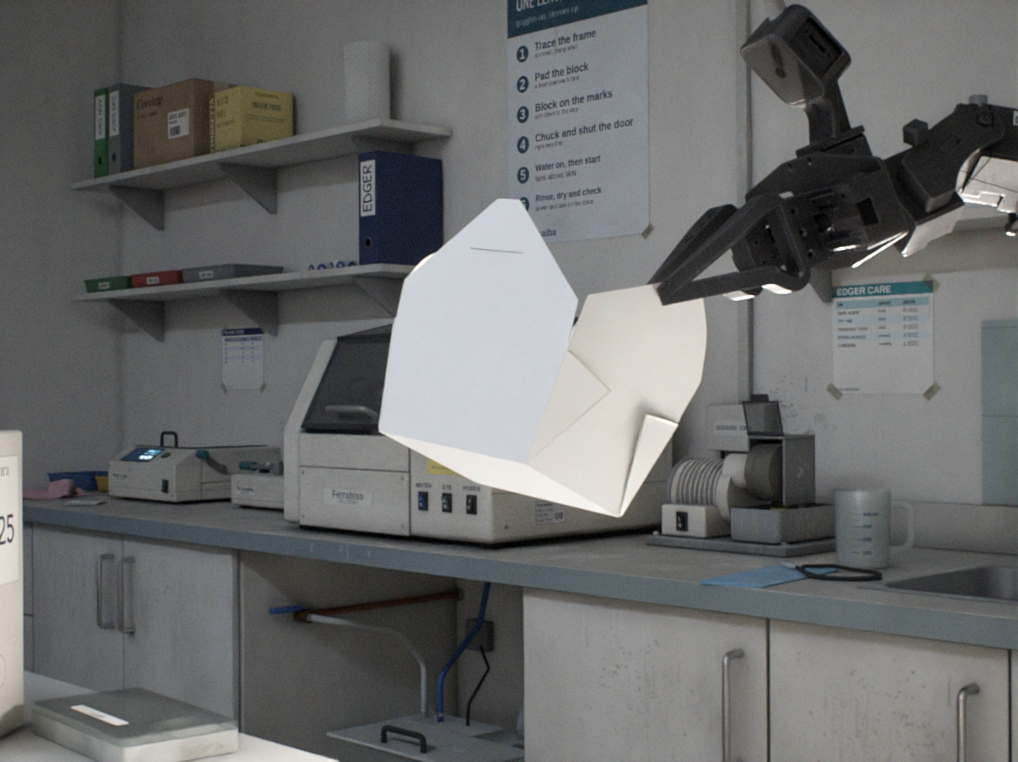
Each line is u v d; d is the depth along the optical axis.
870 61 2.725
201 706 3.203
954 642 1.923
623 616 2.332
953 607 1.922
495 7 3.440
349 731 3.051
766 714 2.138
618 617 2.340
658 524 2.926
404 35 3.675
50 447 4.498
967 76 2.585
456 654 3.165
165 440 4.479
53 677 3.686
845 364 2.764
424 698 3.175
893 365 2.691
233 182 4.215
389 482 2.807
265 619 3.161
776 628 2.123
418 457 2.747
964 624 1.879
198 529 3.152
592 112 3.220
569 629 2.416
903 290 2.676
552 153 3.307
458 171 3.533
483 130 3.470
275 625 3.179
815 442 2.813
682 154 3.043
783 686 2.115
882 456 2.709
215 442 4.284
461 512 2.663
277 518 3.309
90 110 4.595
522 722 2.978
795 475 2.588
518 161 3.385
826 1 2.793
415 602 3.432
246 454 3.848
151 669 3.350
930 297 2.637
